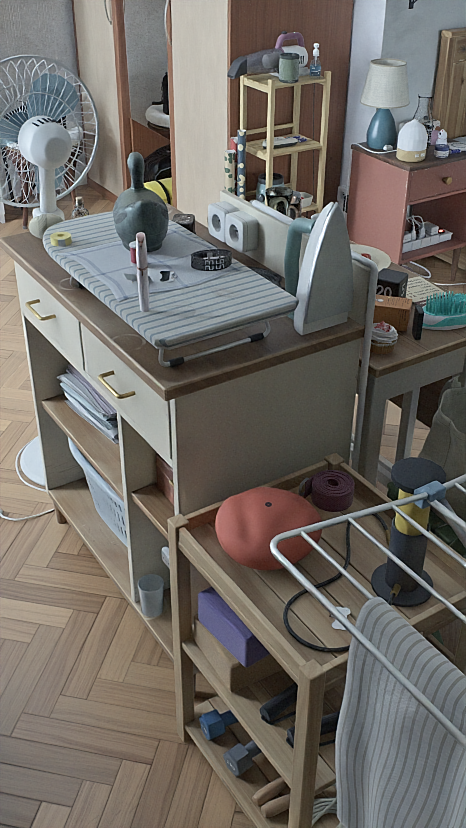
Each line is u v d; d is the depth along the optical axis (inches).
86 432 85.19
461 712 31.76
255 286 63.90
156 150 173.43
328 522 39.88
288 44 137.17
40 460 106.20
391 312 74.10
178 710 73.05
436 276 154.66
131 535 77.50
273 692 63.94
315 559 60.84
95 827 68.10
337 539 62.59
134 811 69.23
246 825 68.30
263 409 65.17
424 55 143.56
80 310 68.21
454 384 69.60
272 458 68.28
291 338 64.57
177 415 60.78
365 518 64.55
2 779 71.52
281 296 62.53
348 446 72.74
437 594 36.41
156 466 74.07
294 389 65.98
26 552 94.28
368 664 36.48
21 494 102.61
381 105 134.97
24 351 131.23
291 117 143.88
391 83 133.64
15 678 80.13
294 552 57.87
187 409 61.03
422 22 140.20
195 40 139.59
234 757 68.39
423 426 115.00
